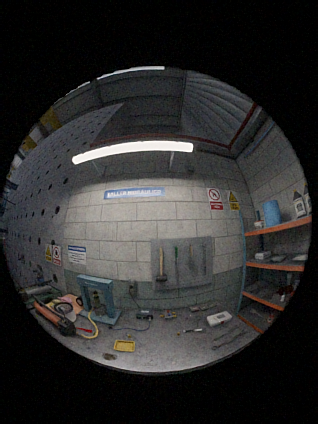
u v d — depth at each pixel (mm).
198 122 2156
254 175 913
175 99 2698
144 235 949
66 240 919
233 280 828
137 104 3004
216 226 971
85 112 2606
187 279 838
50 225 956
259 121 359
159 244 914
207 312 608
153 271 858
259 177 828
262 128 417
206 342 268
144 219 983
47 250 849
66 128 1825
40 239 902
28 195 1109
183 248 906
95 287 603
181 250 902
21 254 787
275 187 597
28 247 848
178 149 701
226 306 747
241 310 649
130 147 667
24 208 1031
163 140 660
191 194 1053
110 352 198
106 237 939
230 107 722
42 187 1124
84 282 607
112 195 1039
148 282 847
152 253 895
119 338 346
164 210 1005
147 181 1081
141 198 1033
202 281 829
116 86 1614
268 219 544
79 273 842
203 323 475
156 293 821
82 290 599
